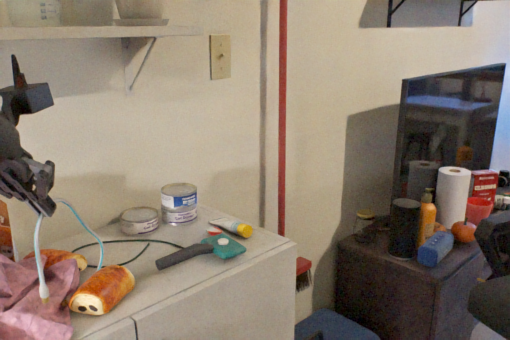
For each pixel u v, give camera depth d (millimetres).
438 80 1813
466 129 2117
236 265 937
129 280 833
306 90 1566
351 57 1702
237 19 1292
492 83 2214
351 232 1979
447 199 1946
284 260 1012
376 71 1838
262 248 1004
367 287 1826
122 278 816
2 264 785
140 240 1035
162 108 1186
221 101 1317
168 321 815
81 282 874
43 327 706
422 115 1784
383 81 1891
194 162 1298
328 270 1918
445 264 1688
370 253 1769
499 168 3160
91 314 778
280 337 1067
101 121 1079
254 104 1411
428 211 1734
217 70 1276
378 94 1886
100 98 1064
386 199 2132
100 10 1020
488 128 2310
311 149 1657
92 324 753
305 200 1700
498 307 1421
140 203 1203
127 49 1080
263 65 1401
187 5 1170
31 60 944
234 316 937
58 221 1060
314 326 1679
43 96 645
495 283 1537
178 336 840
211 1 1218
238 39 1310
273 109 1474
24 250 1020
